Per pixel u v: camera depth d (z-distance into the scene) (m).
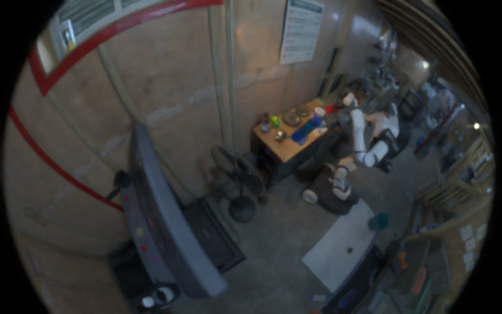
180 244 0.359
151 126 0.735
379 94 1.971
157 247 0.558
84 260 0.791
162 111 0.718
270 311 1.156
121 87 0.463
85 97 0.349
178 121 0.848
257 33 0.674
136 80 0.498
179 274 0.406
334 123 0.768
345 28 0.935
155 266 0.510
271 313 1.141
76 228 0.663
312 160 2.152
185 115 0.853
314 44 0.938
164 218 0.392
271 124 1.404
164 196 0.438
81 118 0.388
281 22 0.674
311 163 2.125
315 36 0.864
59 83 0.186
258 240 1.593
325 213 1.753
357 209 1.763
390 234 1.524
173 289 0.427
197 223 1.424
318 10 0.638
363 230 1.604
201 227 1.407
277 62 0.958
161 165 1.019
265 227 1.670
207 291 0.299
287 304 1.196
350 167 1.287
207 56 0.648
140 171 0.520
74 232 0.640
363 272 1.300
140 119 0.655
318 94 1.983
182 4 0.339
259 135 1.328
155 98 0.636
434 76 1.811
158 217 0.421
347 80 1.973
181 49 0.526
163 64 0.529
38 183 0.235
